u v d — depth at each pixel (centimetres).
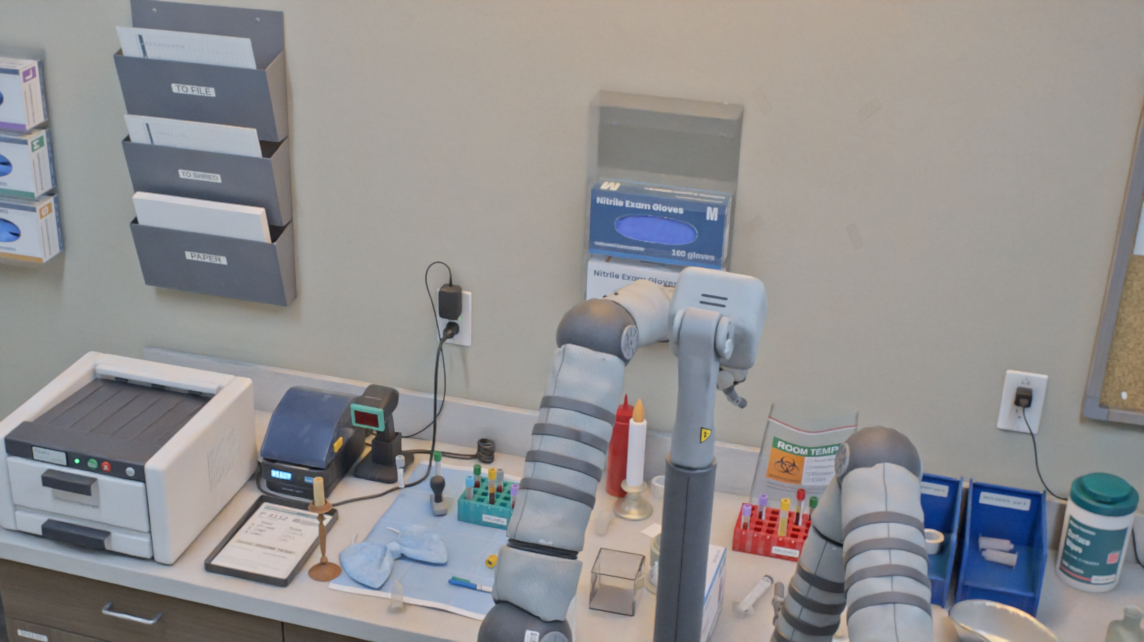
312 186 298.7
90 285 327.3
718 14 258.2
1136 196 244.8
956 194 257.3
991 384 269.1
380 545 271.5
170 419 282.0
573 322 195.2
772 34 256.5
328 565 269.1
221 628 272.6
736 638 252.9
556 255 287.2
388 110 286.4
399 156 289.6
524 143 279.9
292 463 290.2
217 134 290.0
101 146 311.4
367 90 286.1
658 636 165.5
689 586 161.1
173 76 289.8
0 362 345.2
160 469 262.4
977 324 265.4
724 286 153.9
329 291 307.5
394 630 256.0
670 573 161.0
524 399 302.7
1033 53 243.7
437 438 311.0
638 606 261.0
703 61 262.4
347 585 266.2
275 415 293.3
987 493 274.1
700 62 262.7
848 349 275.4
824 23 252.9
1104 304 255.0
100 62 303.2
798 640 203.8
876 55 252.2
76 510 272.3
